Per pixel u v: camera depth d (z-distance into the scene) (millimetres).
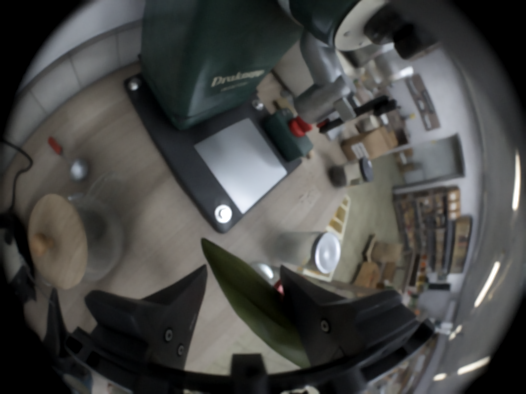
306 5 51
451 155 3053
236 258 106
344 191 511
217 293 263
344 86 109
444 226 2508
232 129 296
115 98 188
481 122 873
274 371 1171
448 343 1737
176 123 213
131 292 181
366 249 2301
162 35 93
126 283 180
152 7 64
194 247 256
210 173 266
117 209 192
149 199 225
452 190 2041
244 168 300
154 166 234
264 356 1157
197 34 82
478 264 1510
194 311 77
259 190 311
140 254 204
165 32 88
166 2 56
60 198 72
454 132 1578
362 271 1936
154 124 218
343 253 1925
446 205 2291
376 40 65
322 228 428
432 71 1272
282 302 93
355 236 2128
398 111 2089
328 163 482
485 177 1236
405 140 2460
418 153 4051
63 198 75
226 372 931
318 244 249
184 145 246
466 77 646
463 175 1814
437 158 3549
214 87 169
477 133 1133
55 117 101
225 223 270
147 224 218
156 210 230
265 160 327
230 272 97
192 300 77
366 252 2116
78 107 137
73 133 138
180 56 104
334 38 75
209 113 235
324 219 437
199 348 218
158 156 239
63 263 64
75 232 80
